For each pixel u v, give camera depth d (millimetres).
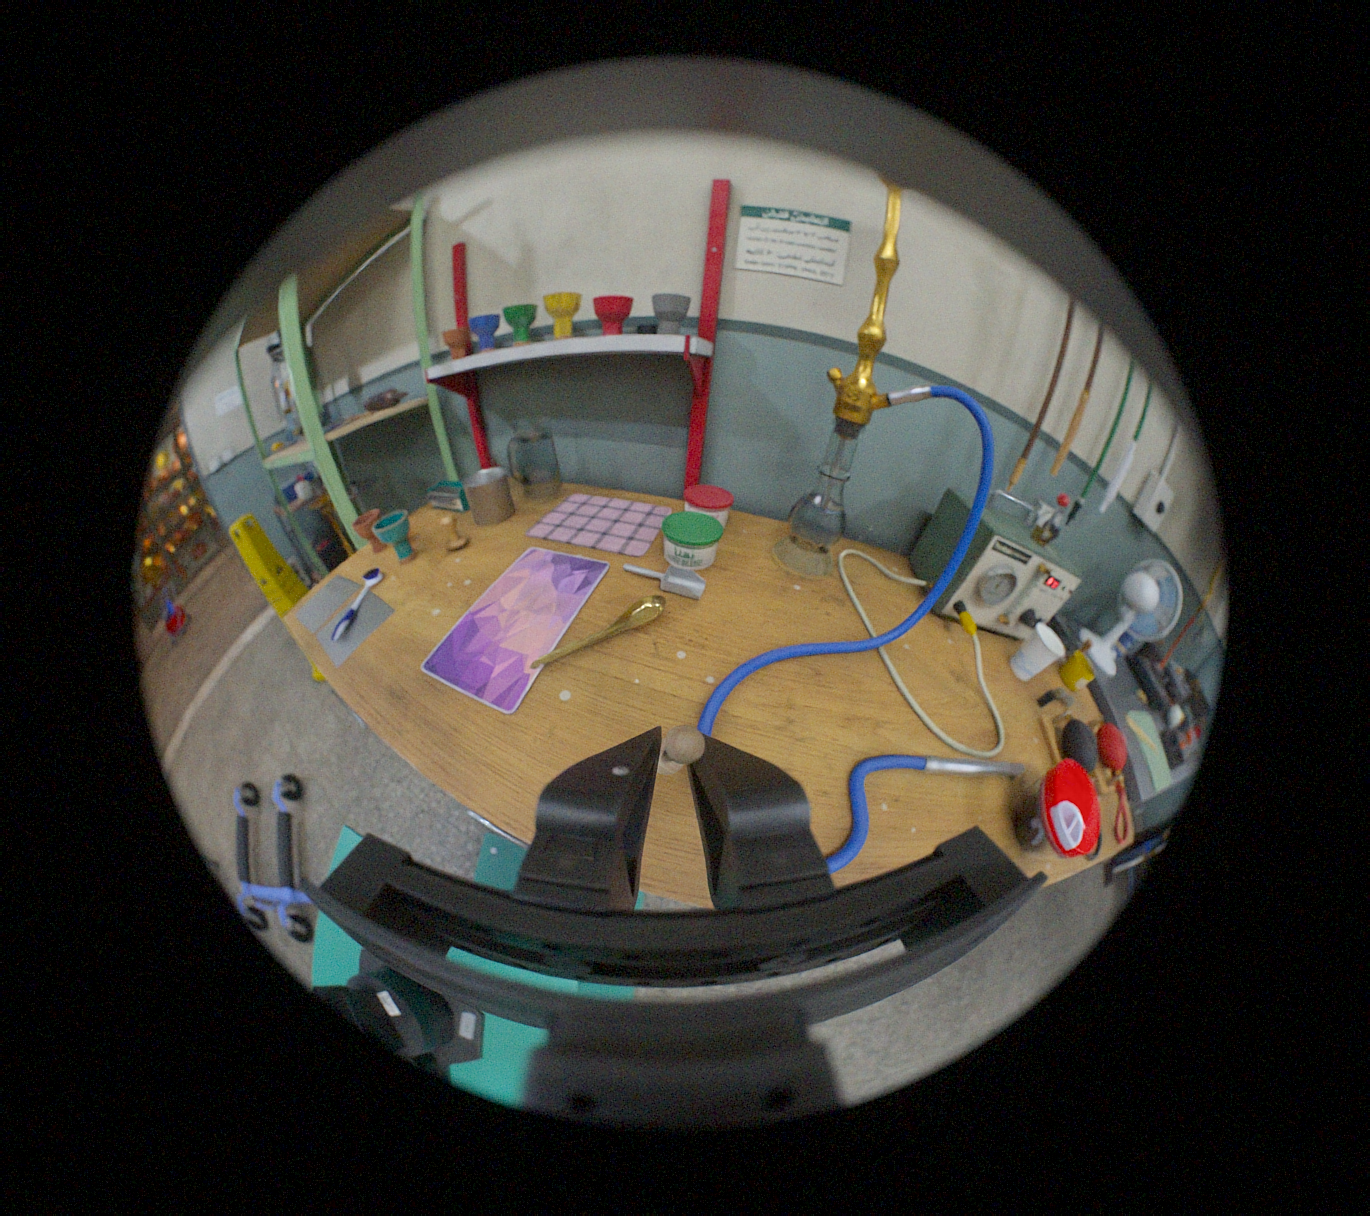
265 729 611
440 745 251
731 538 592
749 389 518
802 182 203
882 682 355
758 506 685
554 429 683
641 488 740
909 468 510
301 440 386
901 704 328
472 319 409
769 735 301
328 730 771
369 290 400
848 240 263
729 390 530
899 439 482
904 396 288
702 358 463
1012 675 356
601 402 611
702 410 553
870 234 241
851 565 560
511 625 384
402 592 413
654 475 706
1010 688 336
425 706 280
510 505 603
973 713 309
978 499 267
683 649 383
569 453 721
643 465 696
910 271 262
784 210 255
